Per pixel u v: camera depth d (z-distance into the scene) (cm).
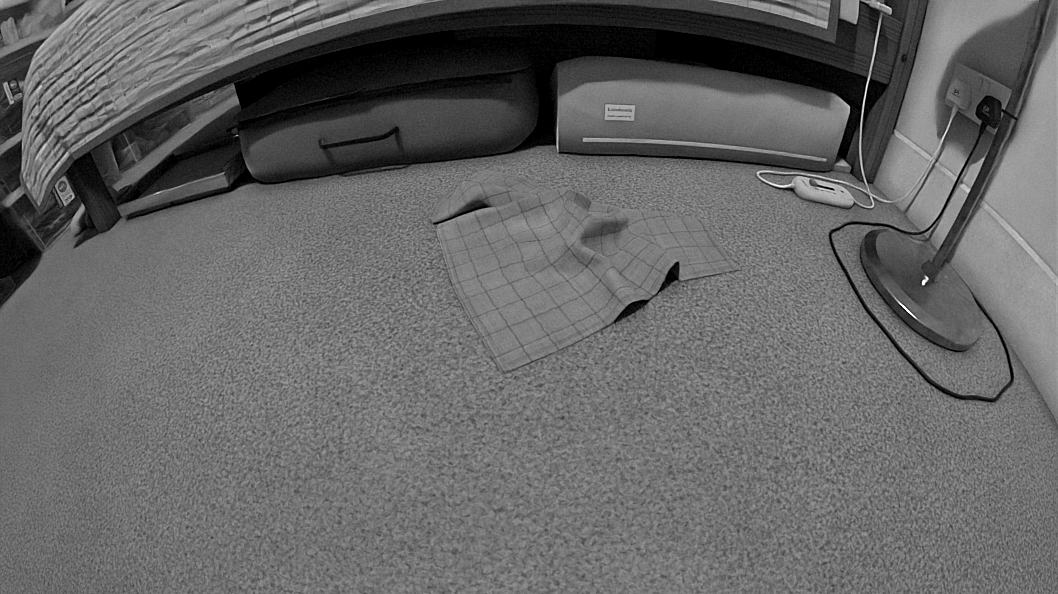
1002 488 18.1
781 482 26.1
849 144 70.8
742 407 31.7
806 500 24.5
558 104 60.5
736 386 33.3
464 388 34.8
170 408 31.6
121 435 28.1
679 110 59.3
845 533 21.5
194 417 31.2
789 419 30.1
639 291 42.3
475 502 27.3
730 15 42.4
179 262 51.7
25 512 16.7
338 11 41.8
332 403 33.5
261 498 26.1
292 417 32.2
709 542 23.6
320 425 31.8
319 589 21.3
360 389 34.7
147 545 20.3
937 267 36.9
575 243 43.2
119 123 45.0
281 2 39.1
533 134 74.2
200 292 45.6
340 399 33.9
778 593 19.6
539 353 37.1
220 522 23.8
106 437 27.4
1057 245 21.5
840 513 22.9
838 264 45.1
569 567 23.5
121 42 35.3
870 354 34.0
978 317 32.7
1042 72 17.2
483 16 48.6
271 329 40.2
